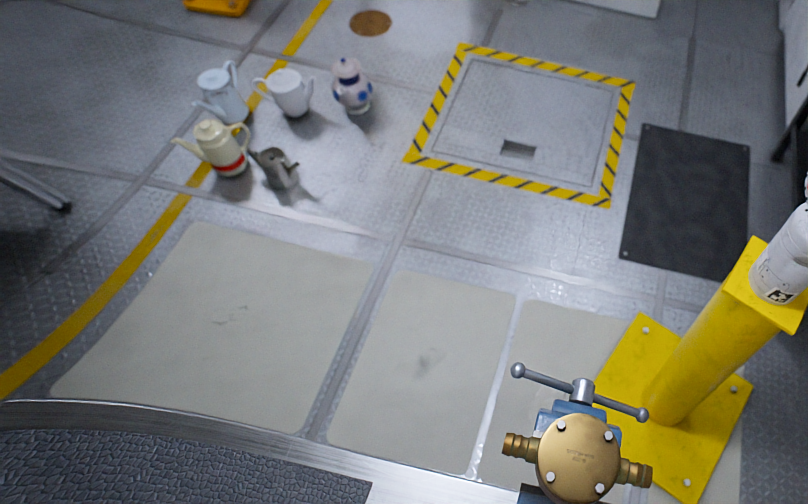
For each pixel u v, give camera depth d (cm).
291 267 182.7
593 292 189.3
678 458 161.7
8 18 226.8
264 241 186.7
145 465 71.3
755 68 260.5
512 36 255.0
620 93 242.4
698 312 189.2
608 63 252.1
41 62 217.5
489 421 163.3
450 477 73.9
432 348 173.0
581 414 58.8
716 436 166.2
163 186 193.8
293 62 232.1
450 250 192.1
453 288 184.6
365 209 197.7
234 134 209.0
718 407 171.0
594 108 236.1
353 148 211.5
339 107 221.6
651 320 184.4
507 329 178.8
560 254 195.9
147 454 71.9
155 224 185.8
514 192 208.3
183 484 70.4
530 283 188.6
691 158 226.2
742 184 221.5
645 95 243.5
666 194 214.8
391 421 160.3
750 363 181.4
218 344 166.8
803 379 180.3
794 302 99.4
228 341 167.5
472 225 198.6
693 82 251.1
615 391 170.4
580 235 201.1
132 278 175.4
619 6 270.6
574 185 213.0
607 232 203.0
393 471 73.6
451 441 159.1
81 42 225.1
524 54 249.5
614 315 185.5
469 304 182.1
